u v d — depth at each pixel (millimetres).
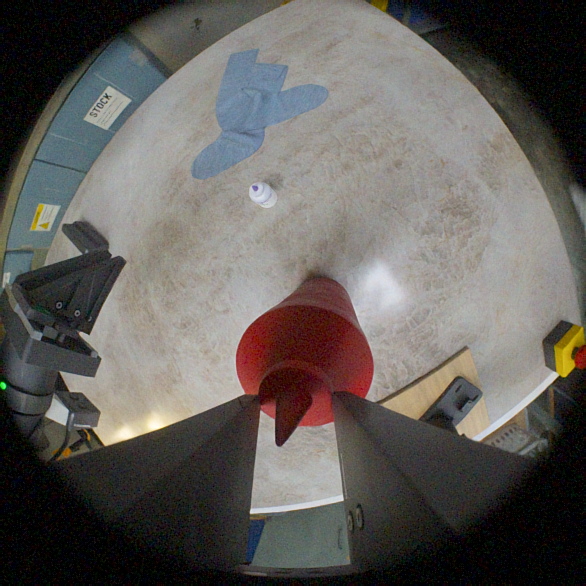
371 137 259
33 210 437
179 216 325
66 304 121
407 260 274
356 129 261
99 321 400
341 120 263
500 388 259
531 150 693
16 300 78
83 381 464
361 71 242
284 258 303
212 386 352
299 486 355
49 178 414
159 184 327
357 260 286
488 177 229
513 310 244
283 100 270
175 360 361
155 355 370
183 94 299
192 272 331
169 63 712
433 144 242
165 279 343
